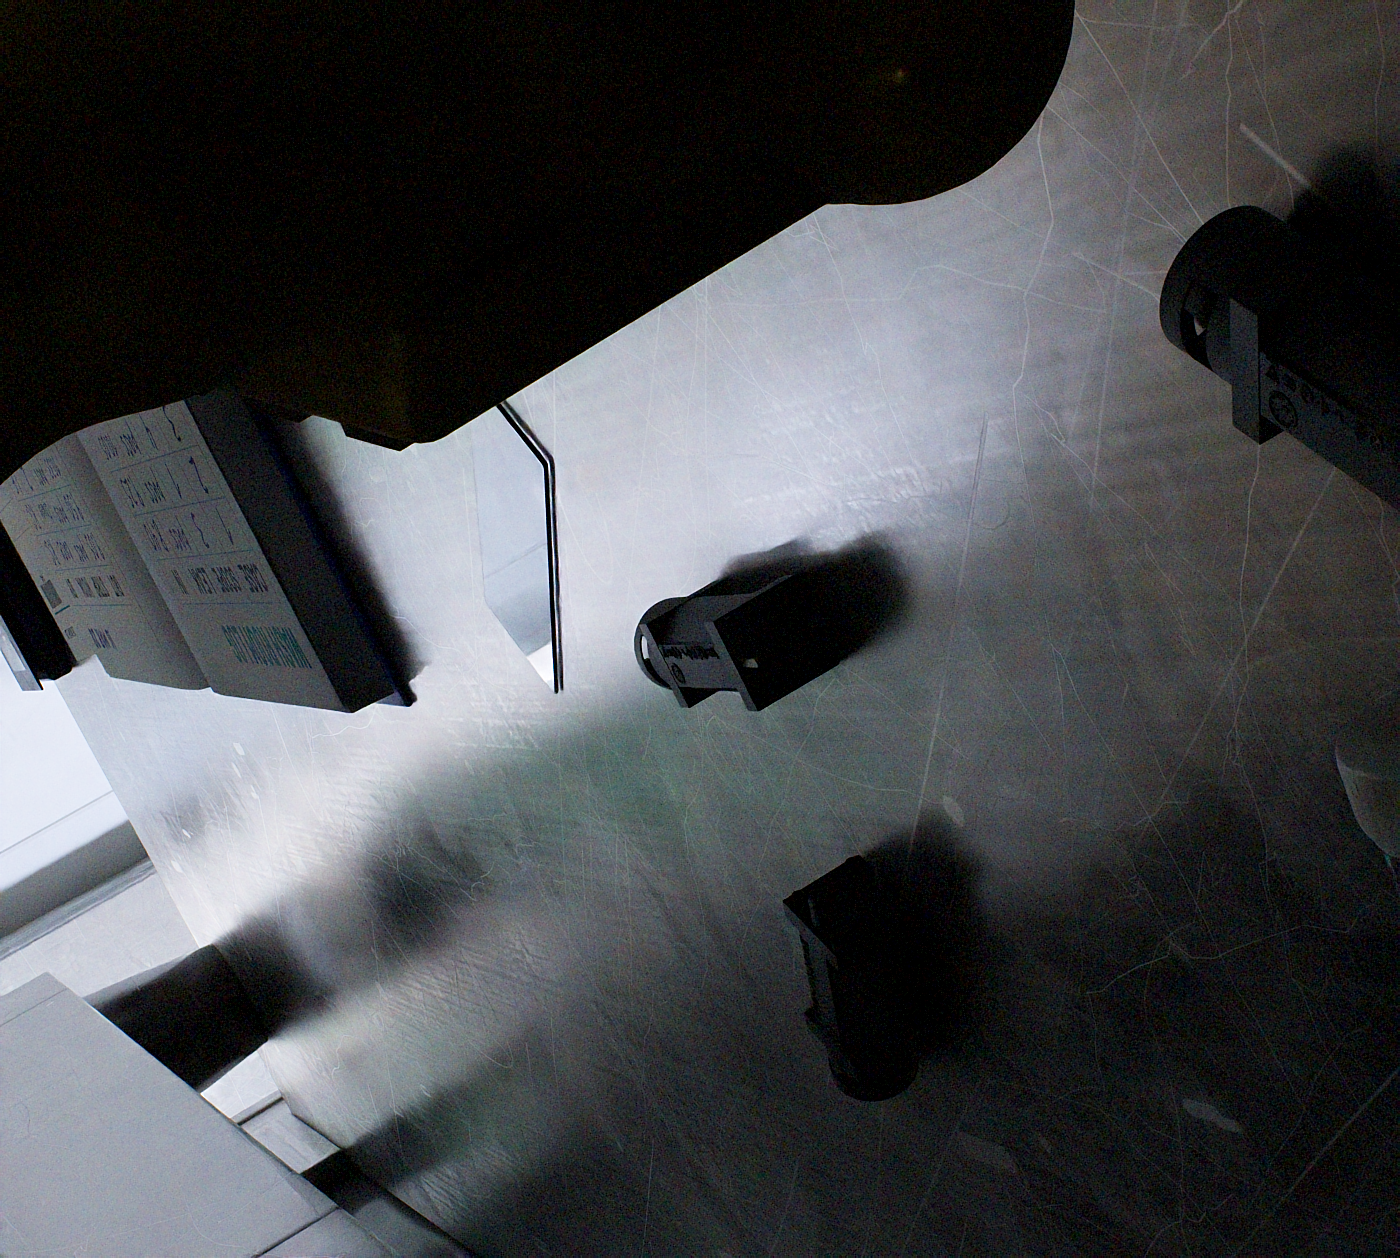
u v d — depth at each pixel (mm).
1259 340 226
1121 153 258
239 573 663
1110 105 255
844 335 331
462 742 607
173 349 90
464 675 576
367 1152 1109
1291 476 260
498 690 557
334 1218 579
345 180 94
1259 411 232
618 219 106
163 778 1080
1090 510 299
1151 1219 388
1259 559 273
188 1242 616
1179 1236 382
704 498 400
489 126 101
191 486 662
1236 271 231
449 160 100
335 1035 1018
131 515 758
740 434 376
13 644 1160
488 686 563
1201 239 234
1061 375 289
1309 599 268
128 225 87
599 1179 719
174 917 2359
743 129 111
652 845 515
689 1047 567
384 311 97
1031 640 328
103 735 1184
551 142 103
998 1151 431
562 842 574
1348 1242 334
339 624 629
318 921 915
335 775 758
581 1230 780
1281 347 226
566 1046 672
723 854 479
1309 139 231
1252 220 234
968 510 325
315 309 95
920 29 111
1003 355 298
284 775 831
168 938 2356
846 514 358
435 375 99
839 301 328
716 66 110
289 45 90
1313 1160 331
